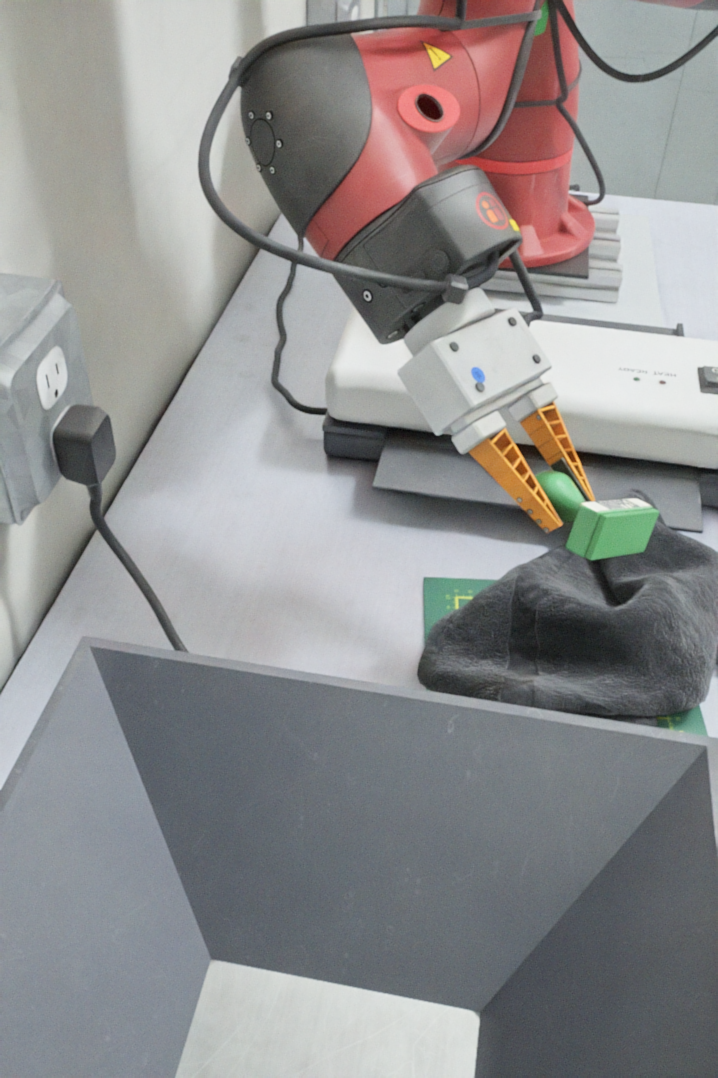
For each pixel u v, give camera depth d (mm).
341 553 733
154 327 825
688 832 302
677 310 1019
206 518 758
